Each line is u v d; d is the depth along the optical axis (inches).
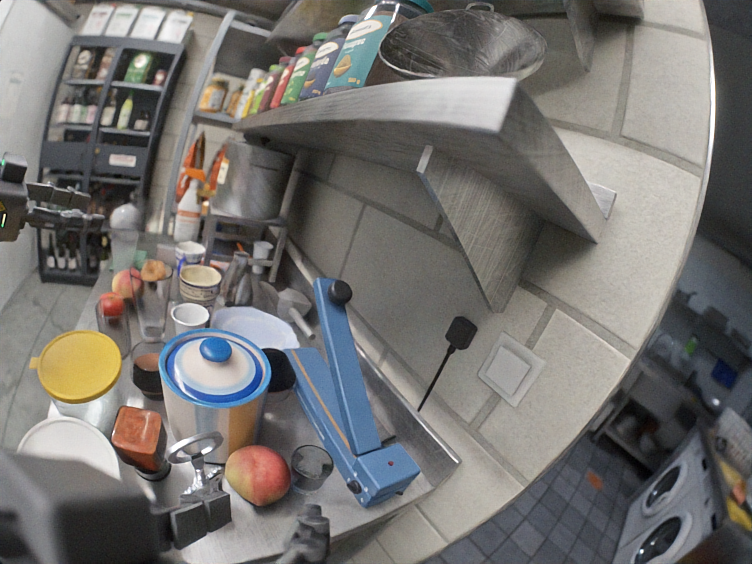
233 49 36.82
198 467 6.97
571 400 10.78
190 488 7.09
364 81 9.43
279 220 33.25
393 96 5.86
